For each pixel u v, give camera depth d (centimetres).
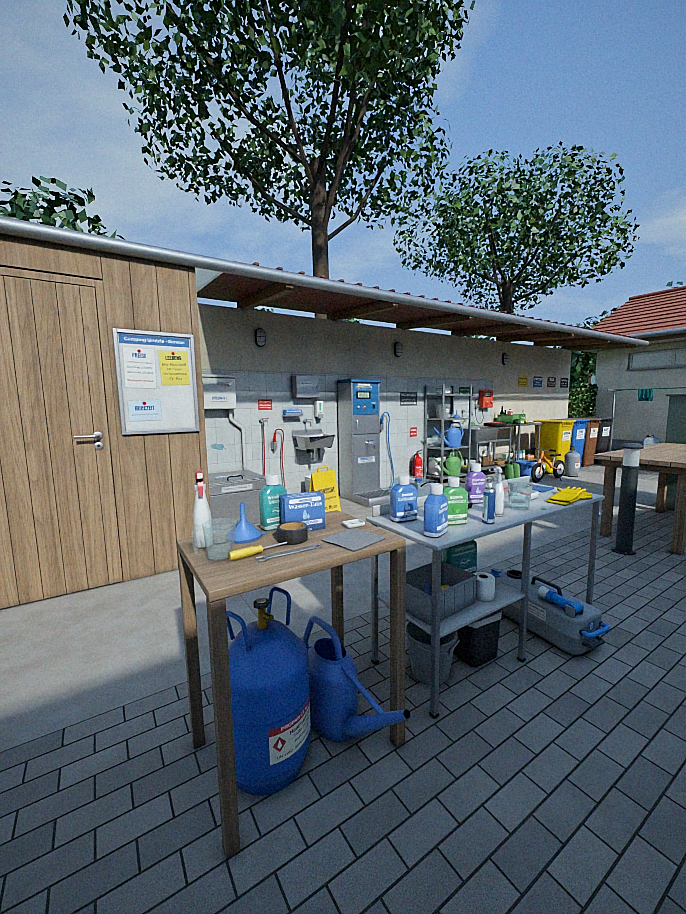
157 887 99.9
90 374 250.9
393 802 120.3
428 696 163.6
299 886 99.7
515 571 235.9
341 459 506.1
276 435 463.1
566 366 807.6
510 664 182.9
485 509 164.5
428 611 155.0
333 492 380.7
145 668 183.4
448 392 576.9
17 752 139.5
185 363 280.4
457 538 147.8
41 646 201.3
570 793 122.4
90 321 248.0
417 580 180.2
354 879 101.0
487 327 571.8
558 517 412.8
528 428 754.1
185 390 282.5
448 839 110.0
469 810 117.7
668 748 137.7
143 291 262.5
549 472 653.5
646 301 1036.7
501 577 229.4
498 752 137.0
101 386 254.9
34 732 148.0
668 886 98.7
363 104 787.9
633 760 133.3
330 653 162.5
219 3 699.9
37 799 122.7
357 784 126.2
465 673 177.2
